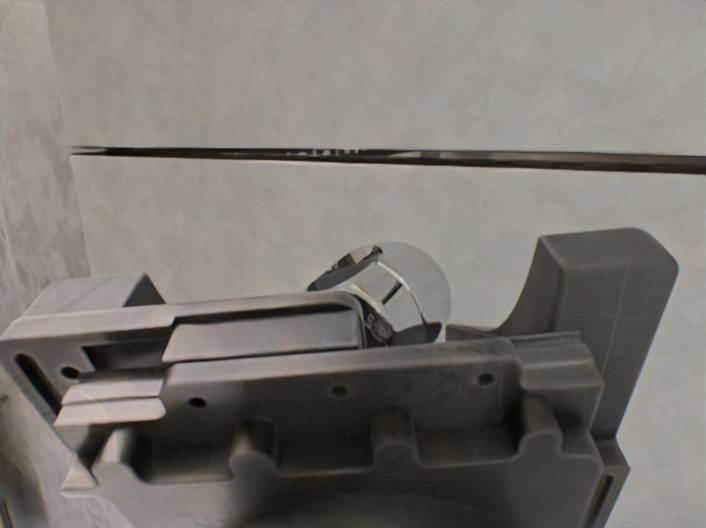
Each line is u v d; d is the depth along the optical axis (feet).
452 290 0.667
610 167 0.583
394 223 0.687
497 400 0.217
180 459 0.231
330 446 0.229
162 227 0.962
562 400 0.219
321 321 0.235
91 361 0.253
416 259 0.617
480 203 0.616
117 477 0.217
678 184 0.500
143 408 0.226
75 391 0.237
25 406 8.407
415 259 0.615
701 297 0.515
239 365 0.211
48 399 0.273
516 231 0.601
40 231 6.537
